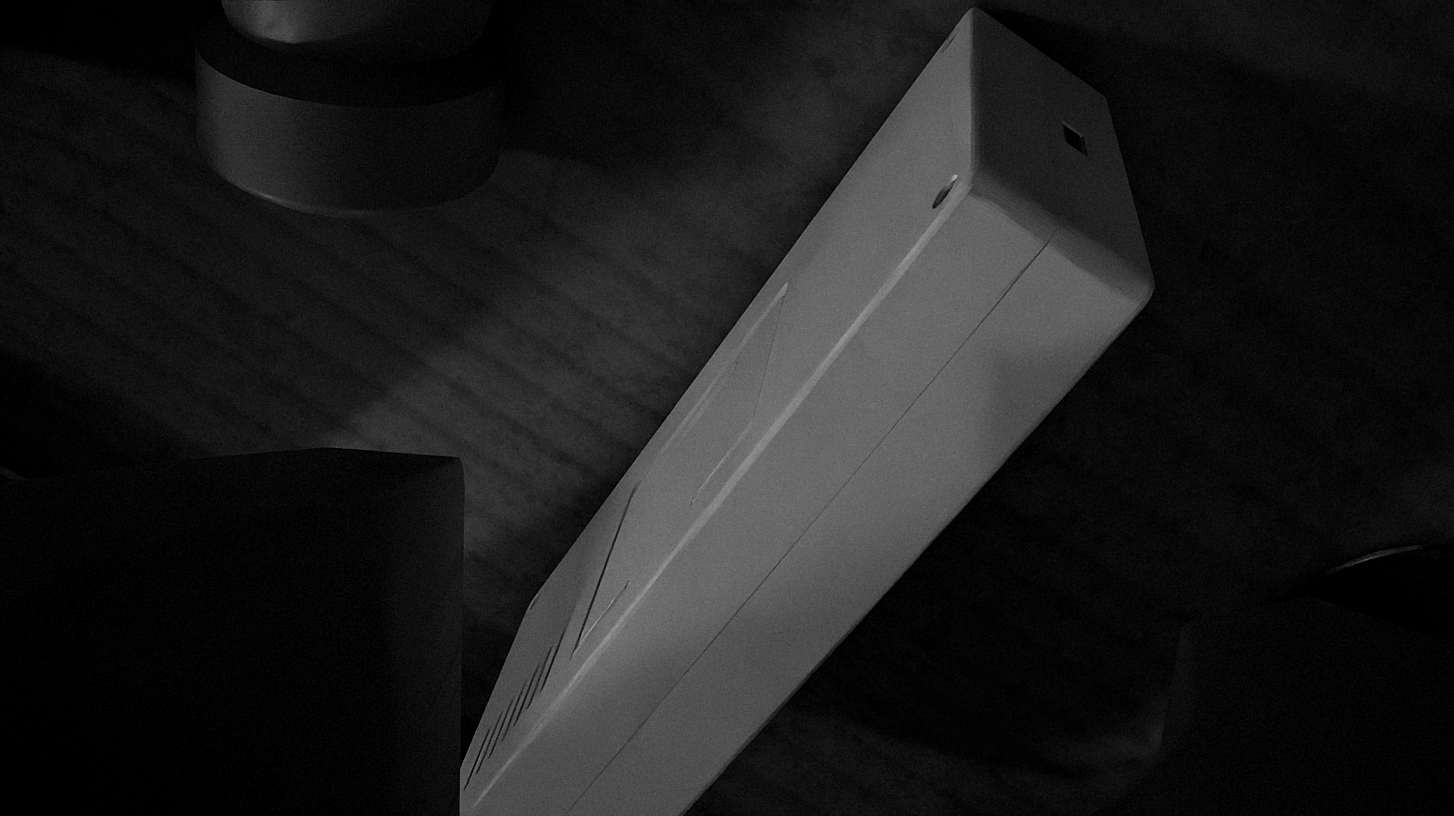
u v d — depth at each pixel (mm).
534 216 240
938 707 276
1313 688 78
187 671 84
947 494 173
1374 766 66
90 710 76
